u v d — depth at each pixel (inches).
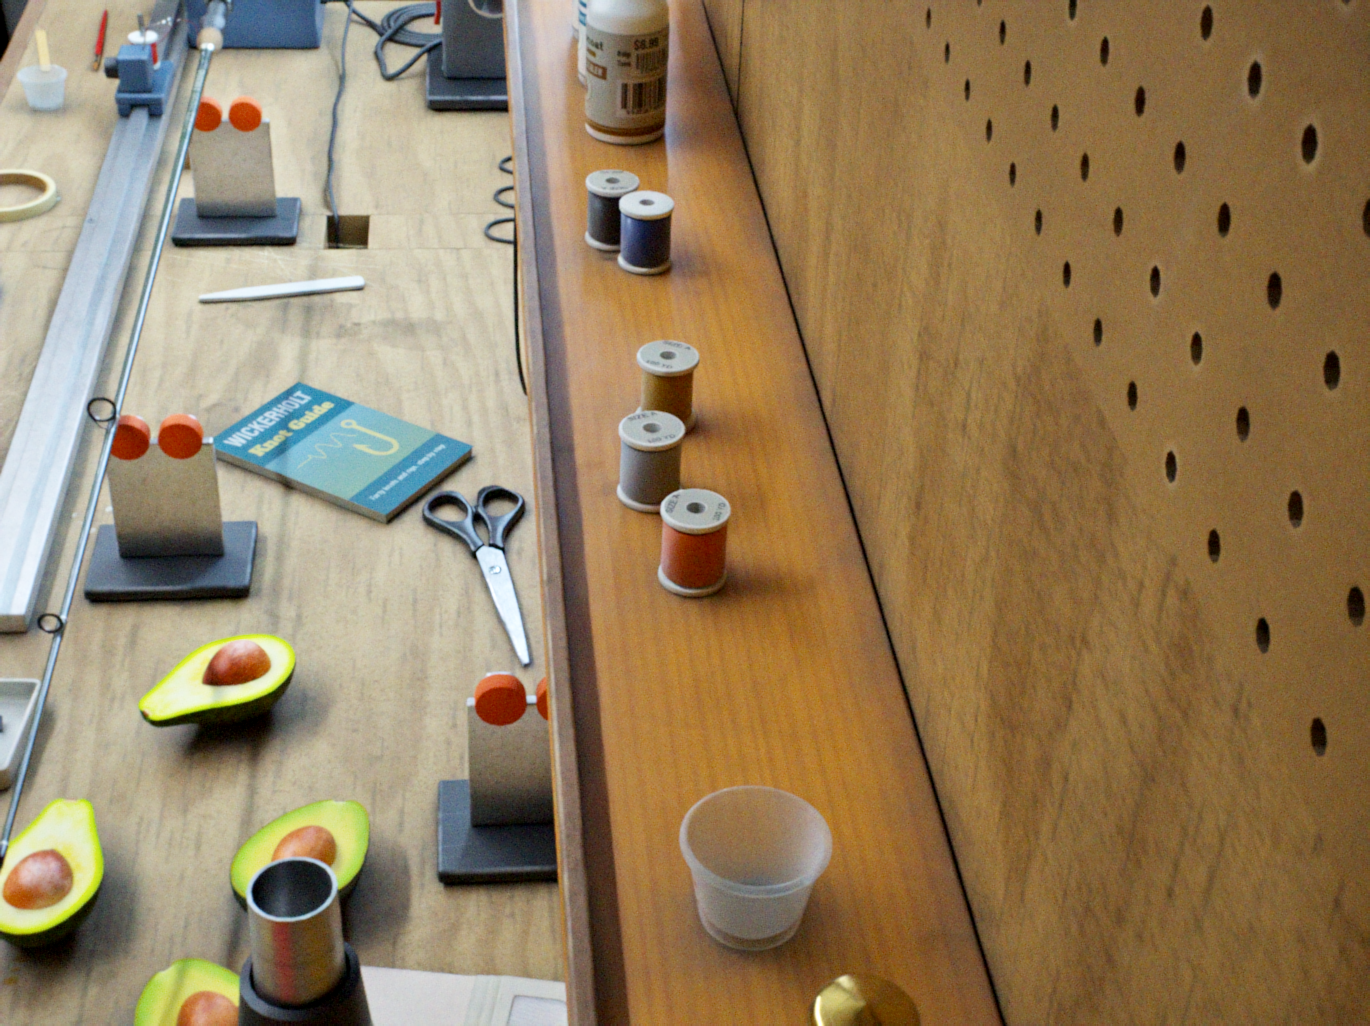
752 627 29.76
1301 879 15.06
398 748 48.99
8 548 53.47
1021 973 22.99
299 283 67.96
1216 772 16.73
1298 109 12.31
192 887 44.92
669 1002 23.72
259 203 71.08
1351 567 11.70
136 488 53.03
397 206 73.56
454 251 70.79
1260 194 12.92
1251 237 13.08
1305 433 12.30
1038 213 18.03
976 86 20.04
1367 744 11.55
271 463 58.54
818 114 34.98
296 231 70.70
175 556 54.39
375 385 63.07
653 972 24.10
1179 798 17.63
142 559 54.23
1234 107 13.33
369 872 45.49
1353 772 11.75
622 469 32.07
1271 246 12.76
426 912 44.54
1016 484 22.68
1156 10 14.79
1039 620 21.88
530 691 50.96
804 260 36.79
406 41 86.28
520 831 46.08
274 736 49.19
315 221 72.31
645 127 43.64
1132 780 18.89
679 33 49.39
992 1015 23.75
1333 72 11.81
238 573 53.86
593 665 28.88
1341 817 11.93
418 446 59.59
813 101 35.46
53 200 72.49
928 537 27.17
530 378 34.78
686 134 44.42
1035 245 18.06
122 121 77.22
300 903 32.87
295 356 64.36
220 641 50.16
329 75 83.38
